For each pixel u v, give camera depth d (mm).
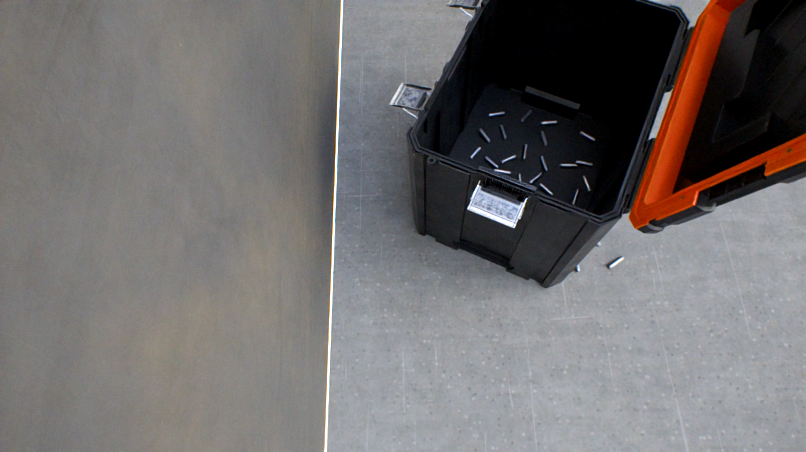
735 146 511
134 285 283
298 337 662
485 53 931
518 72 1012
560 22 862
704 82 678
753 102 556
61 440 222
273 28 585
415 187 779
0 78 195
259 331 502
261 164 524
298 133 696
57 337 222
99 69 257
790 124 488
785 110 505
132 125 286
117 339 266
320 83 874
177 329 332
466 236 876
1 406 191
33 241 209
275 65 589
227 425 412
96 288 250
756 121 500
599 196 834
